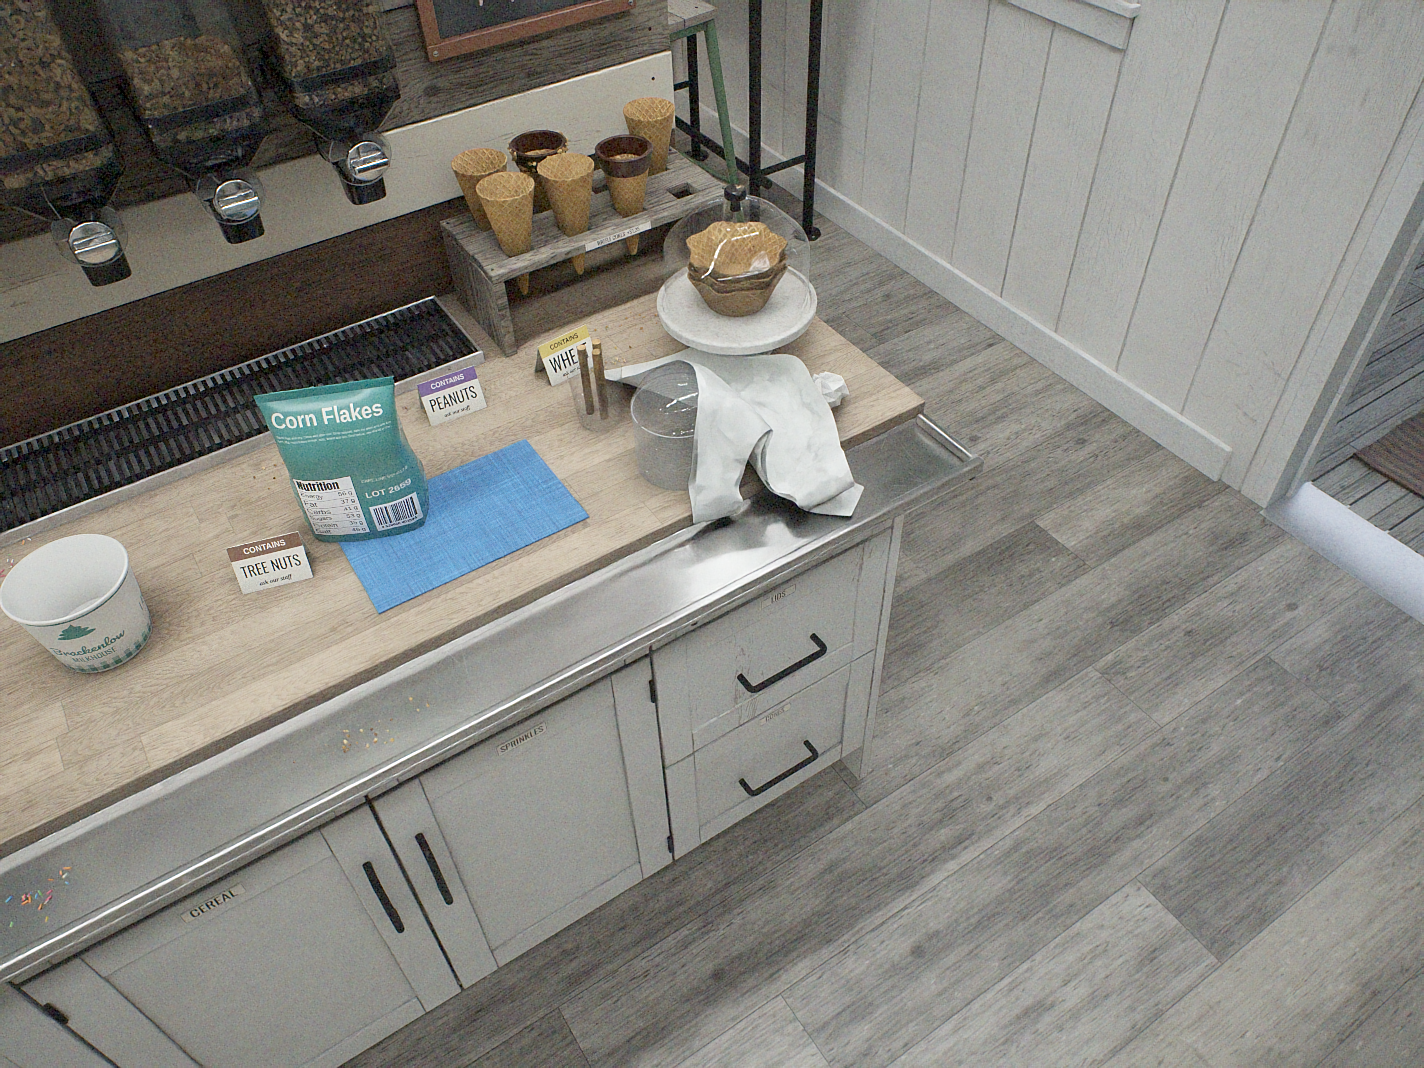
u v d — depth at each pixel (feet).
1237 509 8.113
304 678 3.566
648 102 4.970
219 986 4.246
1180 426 8.388
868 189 10.556
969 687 7.046
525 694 3.548
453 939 5.009
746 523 4.140
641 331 4.884
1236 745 6.684
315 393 3.621
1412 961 5.730
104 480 4.265
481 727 3.502
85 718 3.478
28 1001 3.670
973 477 4.340
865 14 9.557
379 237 4.763
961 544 7.941
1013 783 6.543
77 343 4.316
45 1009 3.709
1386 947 5.786
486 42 4.449
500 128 4.764
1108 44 7.580
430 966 5.041
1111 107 7.801
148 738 3.417
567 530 4.012
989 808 6.430
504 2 4.428
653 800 5.278
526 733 4.342
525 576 3.856
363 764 3.435
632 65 4.939
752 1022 5.607
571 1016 5.654
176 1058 4.349
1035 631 7.354
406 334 4.825
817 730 5.871
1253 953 5.784
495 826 4.660
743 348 4.386
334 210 4.569
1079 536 7.964
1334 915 5.916
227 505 4.159
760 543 4.064
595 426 4.427
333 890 4.284
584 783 4.855
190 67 3.552
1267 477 7.965
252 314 4.651
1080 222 8.464
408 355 4.789
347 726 3.538
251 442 4.347
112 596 3.444
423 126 4.564
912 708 6.944
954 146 9.299
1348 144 6.462
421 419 4.490
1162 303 8.117
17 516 4.071
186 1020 4.260
